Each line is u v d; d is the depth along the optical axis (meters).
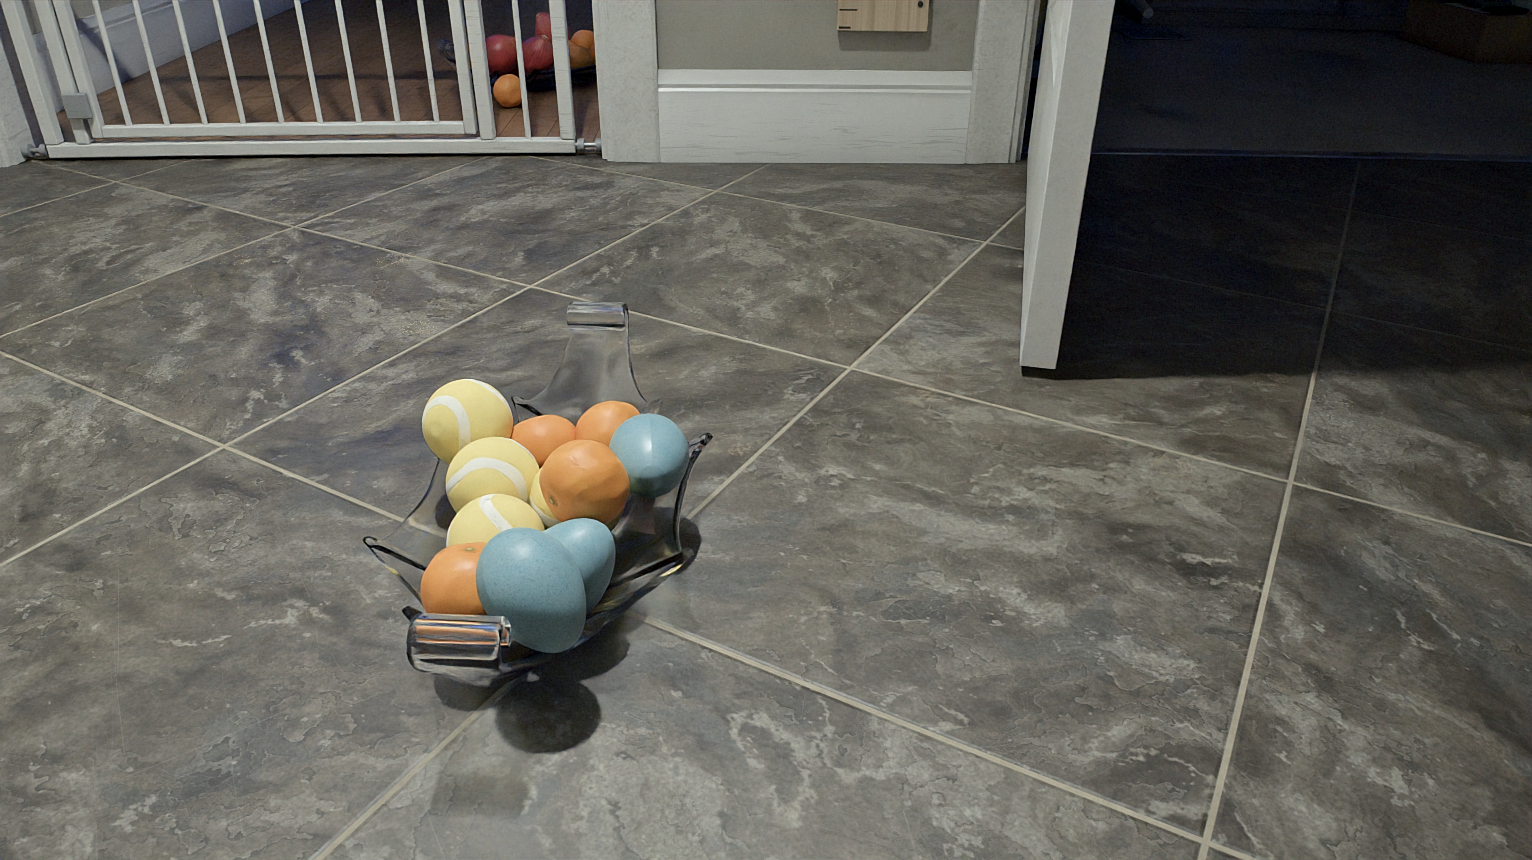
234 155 1.660
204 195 1.502
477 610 0.624
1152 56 2.437
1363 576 0.764
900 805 0.585
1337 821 0.575
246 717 0.636
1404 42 2.687
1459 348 1.099
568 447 0.676
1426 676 0.674
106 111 1.937
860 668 0.680
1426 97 2.133
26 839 0.555
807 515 0.827
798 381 1.019
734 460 0.895
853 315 1.153
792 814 0.580
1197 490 0.861
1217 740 0.627
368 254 1.301
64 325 1.120
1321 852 0.557
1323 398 1.000
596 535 0.656
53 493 0.842
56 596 0.731
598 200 1.485
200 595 0.734
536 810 0.580
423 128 1.645
